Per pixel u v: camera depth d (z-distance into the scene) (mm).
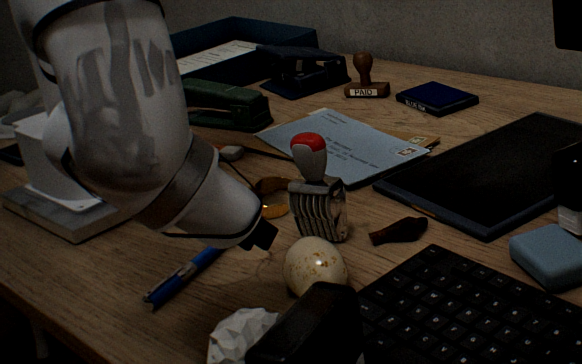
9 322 2063
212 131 1083
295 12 1448
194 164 596
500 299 602
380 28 1311
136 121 526
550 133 916
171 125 541
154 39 538
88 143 522
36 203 885
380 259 722
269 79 1273
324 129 1017
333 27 1390
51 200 879
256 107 1065
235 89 1077
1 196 921
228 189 612
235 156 975
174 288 708
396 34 1291
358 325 548
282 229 798
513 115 1006
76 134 524
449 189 815
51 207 870
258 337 578
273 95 1195
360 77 1131
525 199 775
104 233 837
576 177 691
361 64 1114
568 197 705
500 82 1128
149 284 730
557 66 1099
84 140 522
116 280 744
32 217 875
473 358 547
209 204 601
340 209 753
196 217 605
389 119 1045
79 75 513
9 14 1836
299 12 1440
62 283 750
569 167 691
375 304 621
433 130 992
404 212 800
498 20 1141
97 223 832
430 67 1230
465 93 1062
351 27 1359
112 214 843
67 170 557
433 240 742
